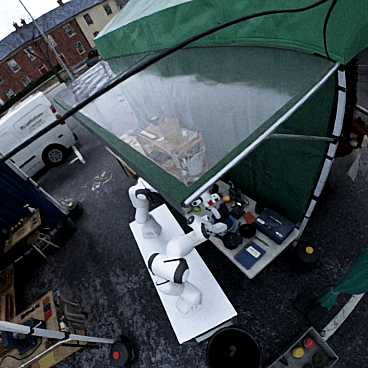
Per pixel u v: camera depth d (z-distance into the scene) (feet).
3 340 4.896
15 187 9.765
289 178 4.170
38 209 10.617
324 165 3.120
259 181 5.235
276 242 4.332
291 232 4.286
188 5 3.080
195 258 5.123
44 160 18.439
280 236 4.152
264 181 5.052
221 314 4.072
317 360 3.920
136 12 5.280
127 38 5.664
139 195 4.374
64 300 6.294
